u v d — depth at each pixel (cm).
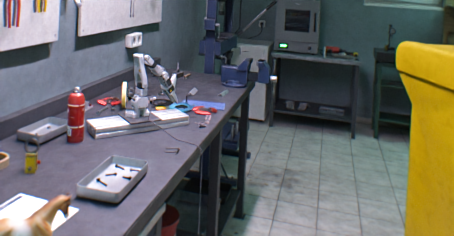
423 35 517.4
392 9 526.4
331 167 400.7
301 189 353.5
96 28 234.7
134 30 289.1
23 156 156.2
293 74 561.1
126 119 187.9
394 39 526.5
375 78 515.7
